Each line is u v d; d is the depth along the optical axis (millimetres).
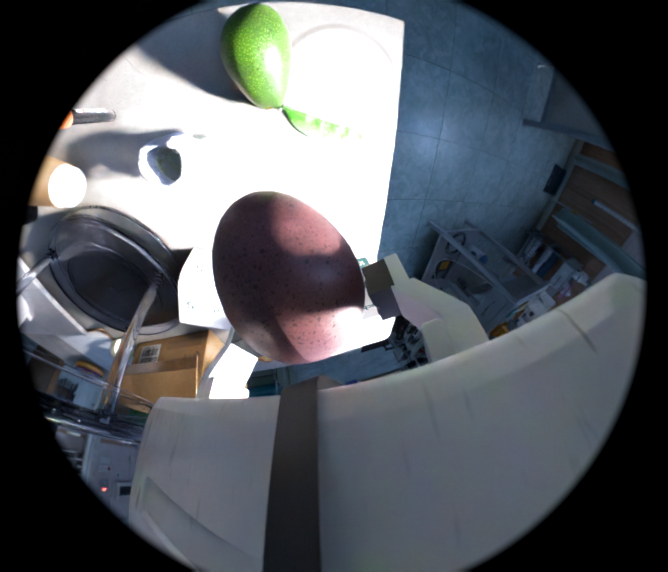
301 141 163
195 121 117
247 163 136
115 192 124
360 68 116
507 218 1386
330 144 172
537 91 510
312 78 118
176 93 91
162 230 179
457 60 461
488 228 1423
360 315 70
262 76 85
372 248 295
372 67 116
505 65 433
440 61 475
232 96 112
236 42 57
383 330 261
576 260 1127
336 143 168
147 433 52
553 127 526
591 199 837
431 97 619
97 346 264
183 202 168
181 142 91
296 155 173
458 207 1178
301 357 60
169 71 74
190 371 254
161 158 109
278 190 196
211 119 121
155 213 162
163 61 64
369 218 253
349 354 2539
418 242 1342
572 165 911
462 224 1312
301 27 79
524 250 1614
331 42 94
